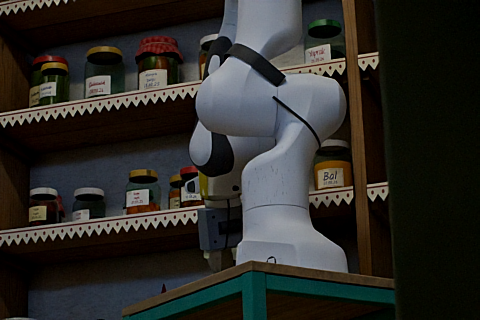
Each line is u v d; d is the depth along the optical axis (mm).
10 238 2895
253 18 2150
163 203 3073
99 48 3125
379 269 2672
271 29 2139
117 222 2816
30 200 3199
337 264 1983
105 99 2920
